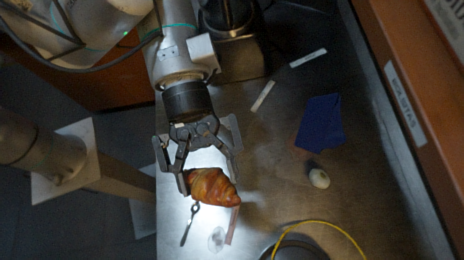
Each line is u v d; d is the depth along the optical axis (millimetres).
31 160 668
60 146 738
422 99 184
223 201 377
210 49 372
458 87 183
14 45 1163
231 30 614
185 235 615
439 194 176
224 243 598
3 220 1687
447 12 188
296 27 802
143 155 1708
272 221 604
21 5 341
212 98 752
